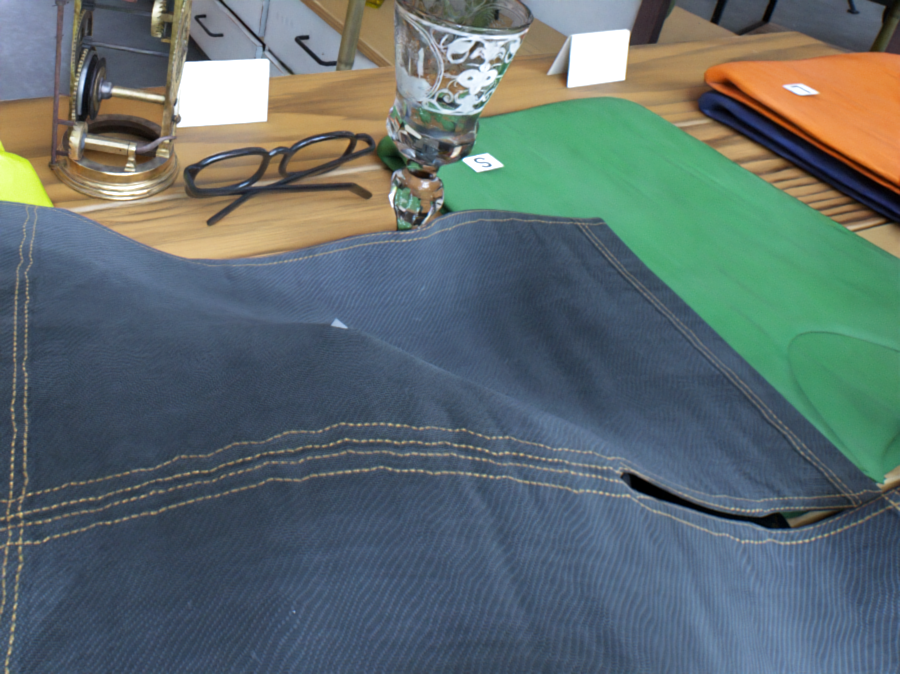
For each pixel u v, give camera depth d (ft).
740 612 0.952
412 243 1.444
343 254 1.474
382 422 0.939
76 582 0.803
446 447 0.930
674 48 2.788
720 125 2.294
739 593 0.975
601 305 1.460
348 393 0.968
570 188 1.842
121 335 1.089
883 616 0.992
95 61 1.714
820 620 1.001
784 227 1.776
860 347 1.494
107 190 1.660
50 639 0.763
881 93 2.367
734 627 0.925
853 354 1.475
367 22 5.310
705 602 0.920
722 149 2.166
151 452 0.917
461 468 0.911
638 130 2.078
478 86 1.287
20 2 8.726
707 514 1.046
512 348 1.376
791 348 1.471
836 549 1.057
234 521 0.824
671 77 2.562
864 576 1.025
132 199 1.668
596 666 0.777
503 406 1.030
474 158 1.865
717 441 1.212
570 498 0.928
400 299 1.430
